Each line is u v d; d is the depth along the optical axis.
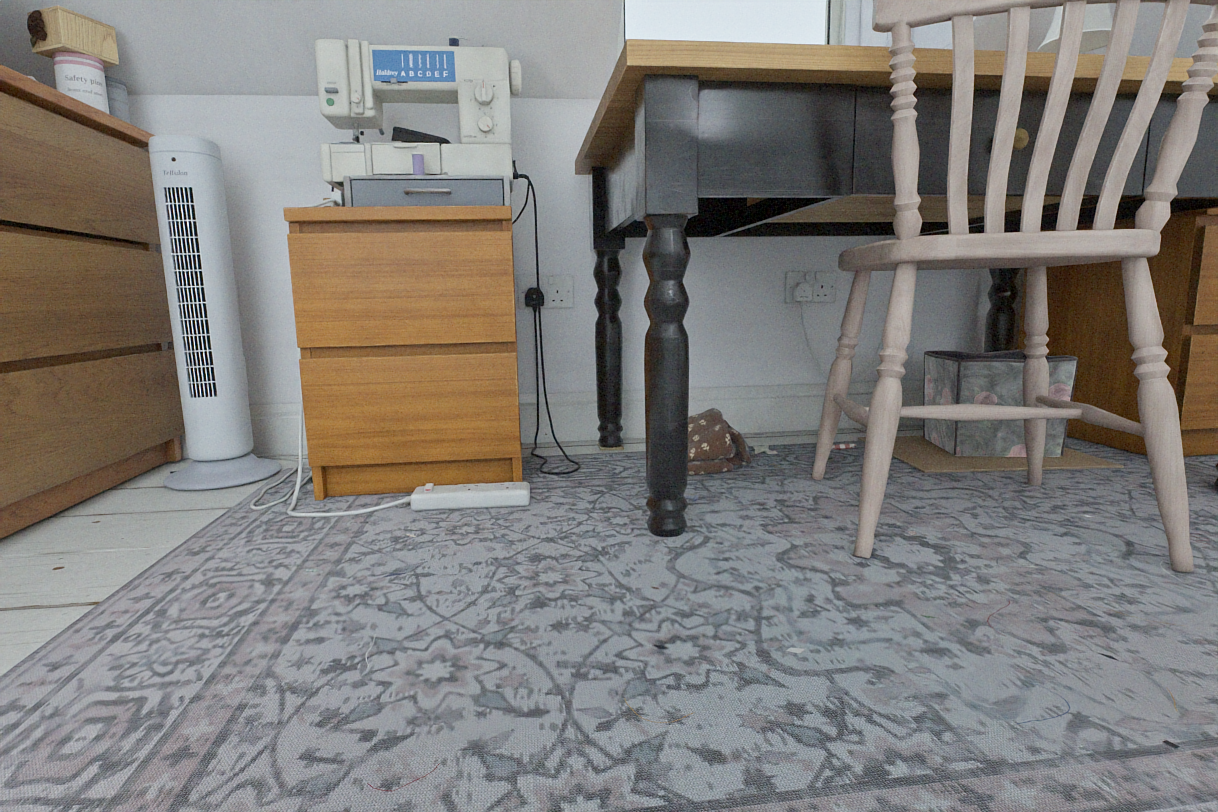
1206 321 1.335
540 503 1.207
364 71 1.284
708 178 0.949
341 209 1.144
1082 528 1.019
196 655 0.700
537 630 0.742
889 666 0.653
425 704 0.608
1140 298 0.857
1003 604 0.777
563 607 0.796
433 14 1.406
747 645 0.700
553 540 1.019
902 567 0.890
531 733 0.564
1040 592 0.806
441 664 0.675
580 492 1.271
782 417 1.818
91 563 0.972
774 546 0.975
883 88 0.958
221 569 0.930
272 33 1.411
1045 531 1.010
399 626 0.757
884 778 0.502
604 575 0.886
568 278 1.694
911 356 1.855
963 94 0.811
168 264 1.316
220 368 1.366
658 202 0.924
